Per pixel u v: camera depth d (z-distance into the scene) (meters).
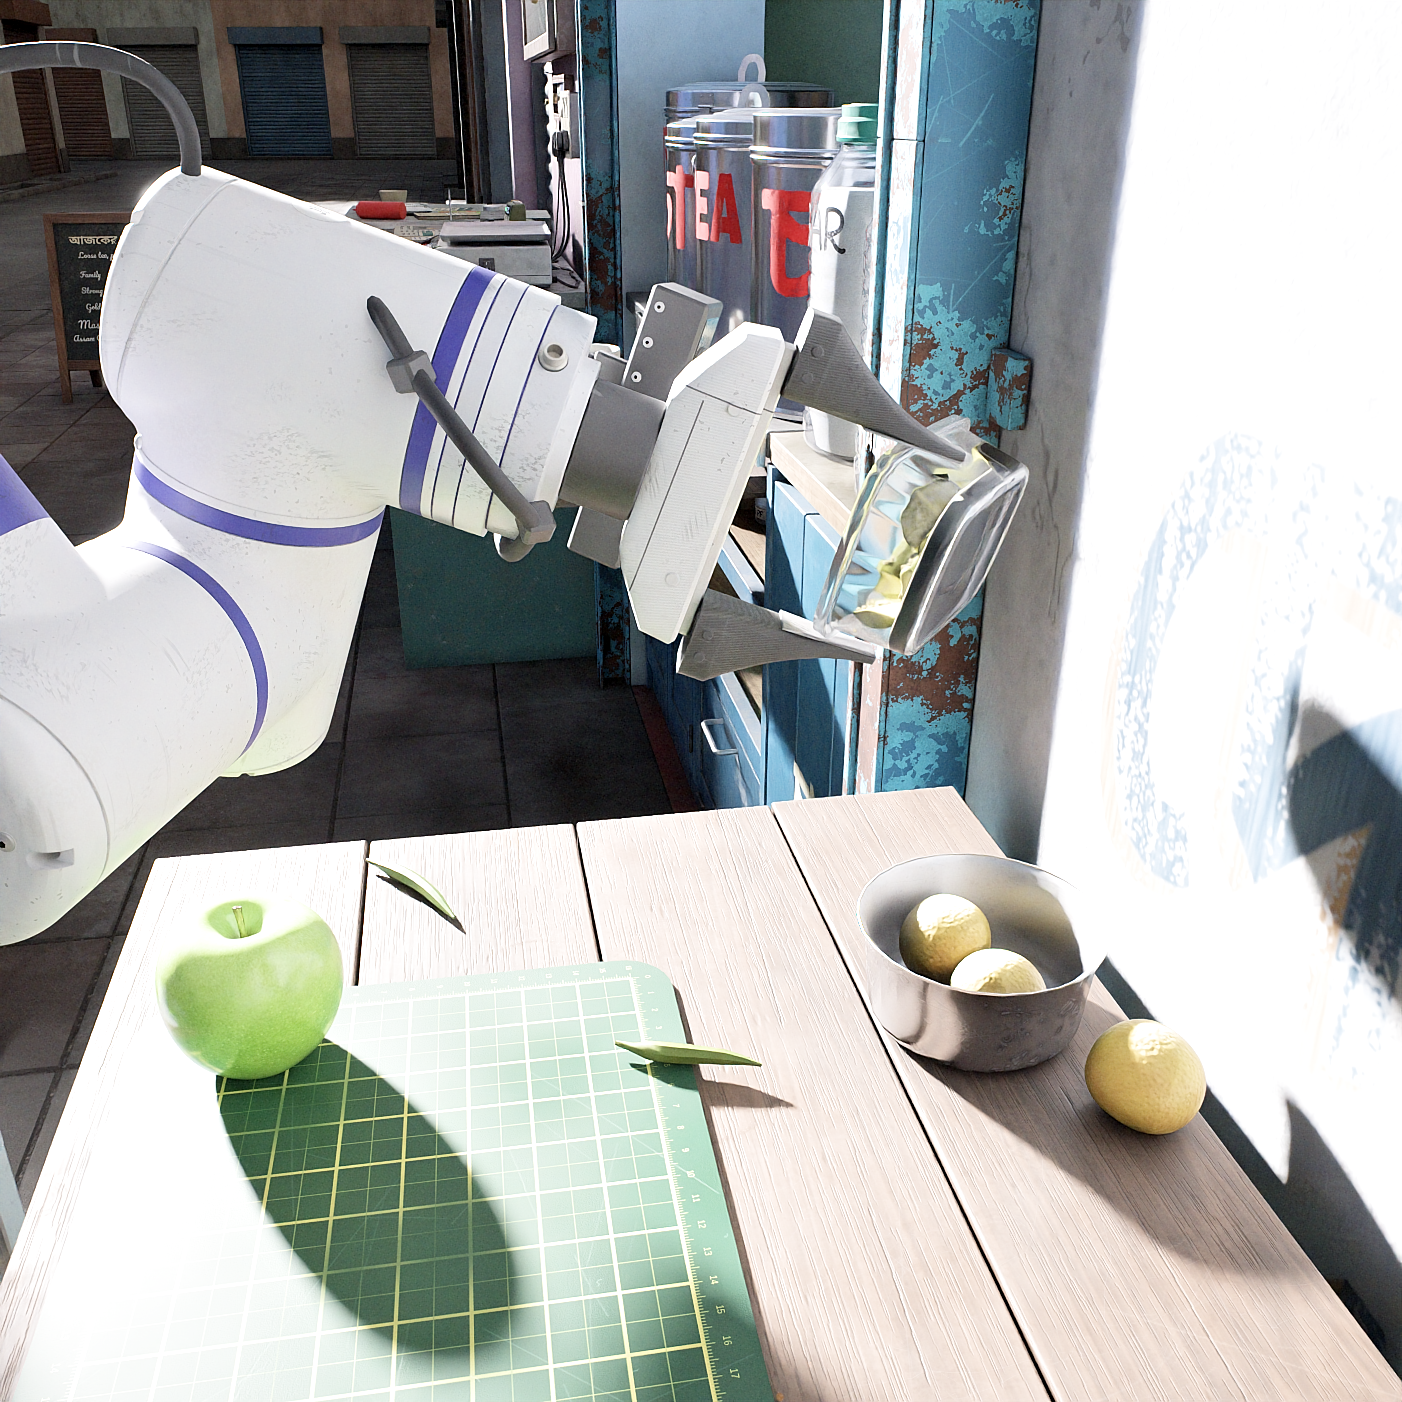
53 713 0.389
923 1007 0.547
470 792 2.325
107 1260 0.462
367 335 0.466
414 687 2.739
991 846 0.729
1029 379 0.729
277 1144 0.515
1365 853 0.475
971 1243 0.475
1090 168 0.641
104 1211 0.483
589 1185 0.496
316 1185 0.495
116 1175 0.499
